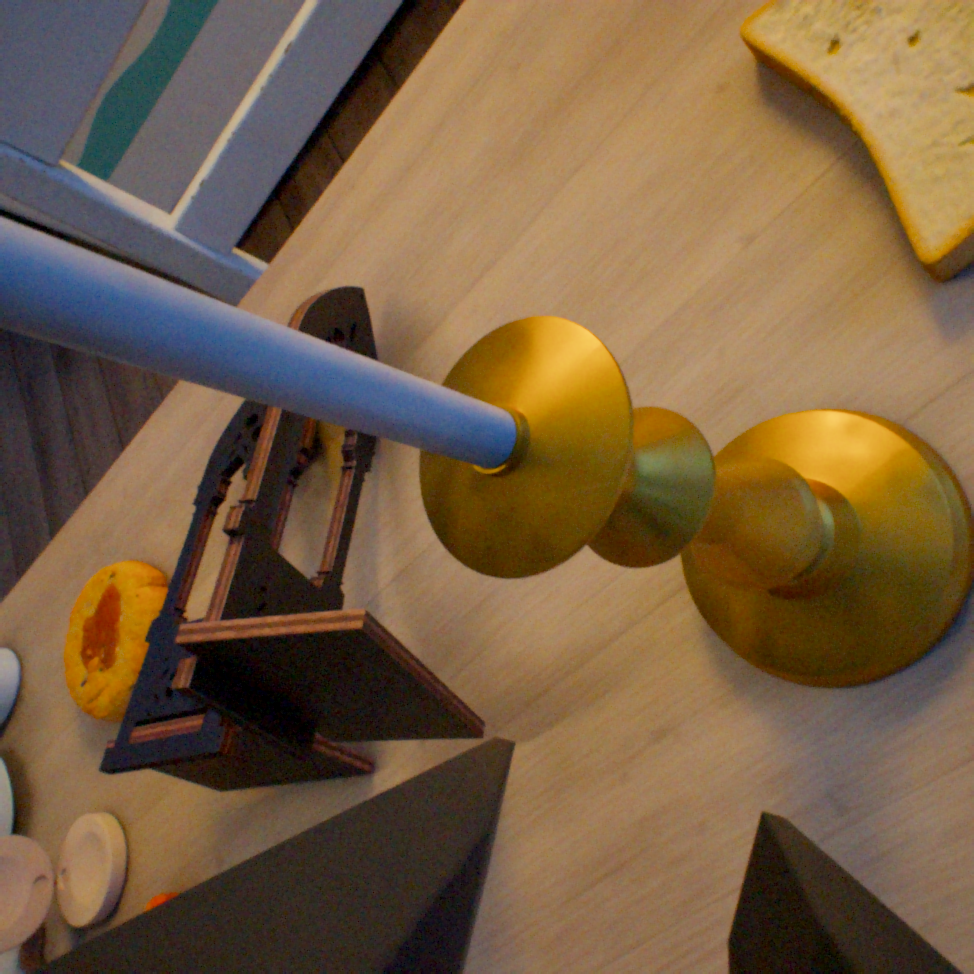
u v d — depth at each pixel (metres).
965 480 0.263
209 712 0.360
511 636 0.358
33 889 0.509
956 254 0.265
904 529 0.257
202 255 0.680
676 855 0.299
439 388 0.145
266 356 0.117
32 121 0.586
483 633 0.367
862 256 0.294
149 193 1.726
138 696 0.396
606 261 0.359
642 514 0.188
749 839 0.285
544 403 0.160
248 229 1.930
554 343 0.163
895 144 0.279
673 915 0.297
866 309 0.290
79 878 0.509
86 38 0.564
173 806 0.481
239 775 0.413
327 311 0.395
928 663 0.261
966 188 0.264
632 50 0.370
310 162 1.823
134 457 0.572
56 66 0.569
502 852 0.343
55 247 0.098
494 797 0.052
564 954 0.320
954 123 0.269
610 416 0.153
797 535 0.234
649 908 0.303
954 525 0.256
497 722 0.355
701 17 0.351
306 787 0.419
